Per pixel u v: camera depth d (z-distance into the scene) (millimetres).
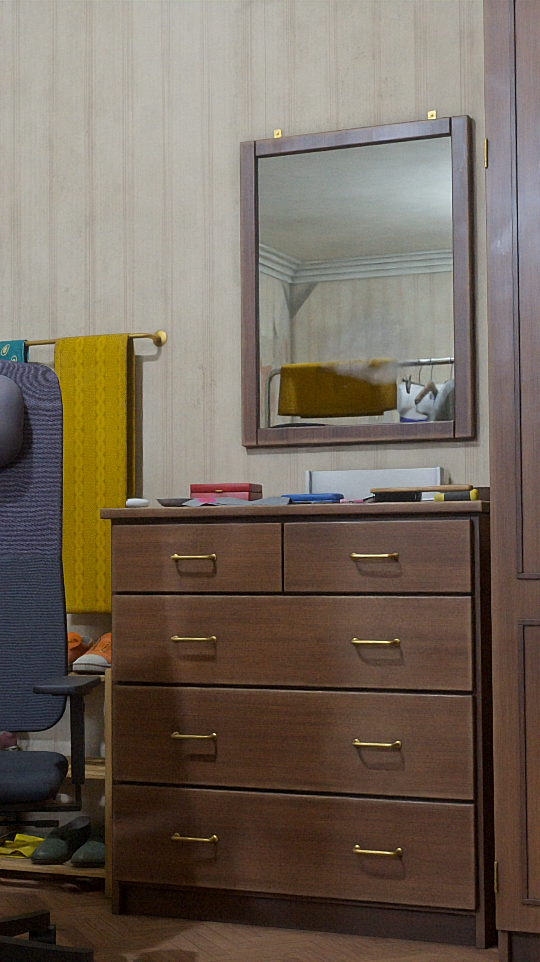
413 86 3989
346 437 3991
